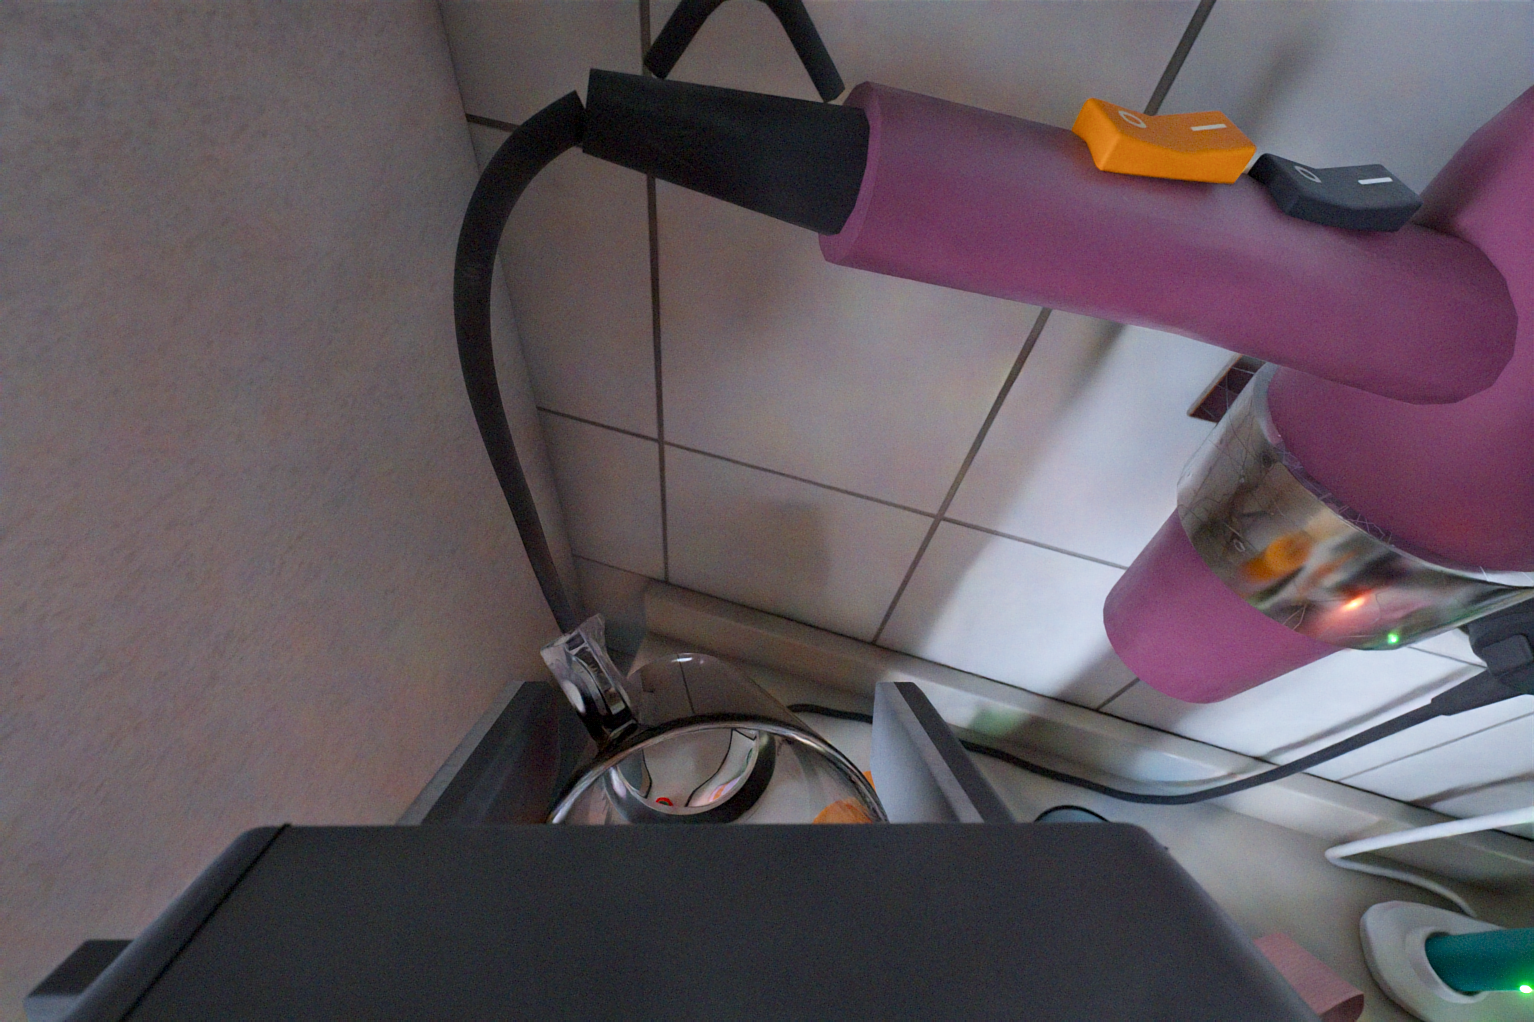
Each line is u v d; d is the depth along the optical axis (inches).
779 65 8.26
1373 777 16.57
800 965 2.11
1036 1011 1.98
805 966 2.11
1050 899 2.37
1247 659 8.49
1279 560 7.07
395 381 10.02
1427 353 4.91
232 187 6.82
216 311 7.01
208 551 7.71
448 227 10.23
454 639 13.99
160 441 6.81
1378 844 15.84
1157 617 9.20
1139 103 7.52
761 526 15.83
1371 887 17.76
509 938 2.19
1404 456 5.82
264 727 9.34
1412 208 4.44
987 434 11.79
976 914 2.31
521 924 2.24
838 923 2.26
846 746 18.99
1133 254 4.21
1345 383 5.37
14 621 5.98
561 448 15.72
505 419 5.64
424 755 14.10
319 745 10.63
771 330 11.38
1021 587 14.78
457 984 2.03
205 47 6.21
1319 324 4.67
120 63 5.61
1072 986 2.06
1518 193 4.85
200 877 2.44
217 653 8.22
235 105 6.62
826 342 11.25
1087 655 16.05
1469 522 5.77
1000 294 4.52
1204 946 2.20
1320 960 16.69
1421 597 6.40
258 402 7.81
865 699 19.83
